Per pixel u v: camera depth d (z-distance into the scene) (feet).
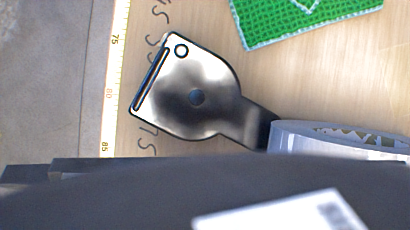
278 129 0.997
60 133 3.718
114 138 1.239
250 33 1.220
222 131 1.191
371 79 1.305
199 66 1.135
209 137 1.189
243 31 1.216
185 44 1.105
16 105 3.598
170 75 1.126
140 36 1.188
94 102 3.705
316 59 1.270
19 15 3.422
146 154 1.264
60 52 3.563
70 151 3.766
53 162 0.374
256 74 1.257
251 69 1.252
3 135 3.636
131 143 1.251
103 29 3.577
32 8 3.430
